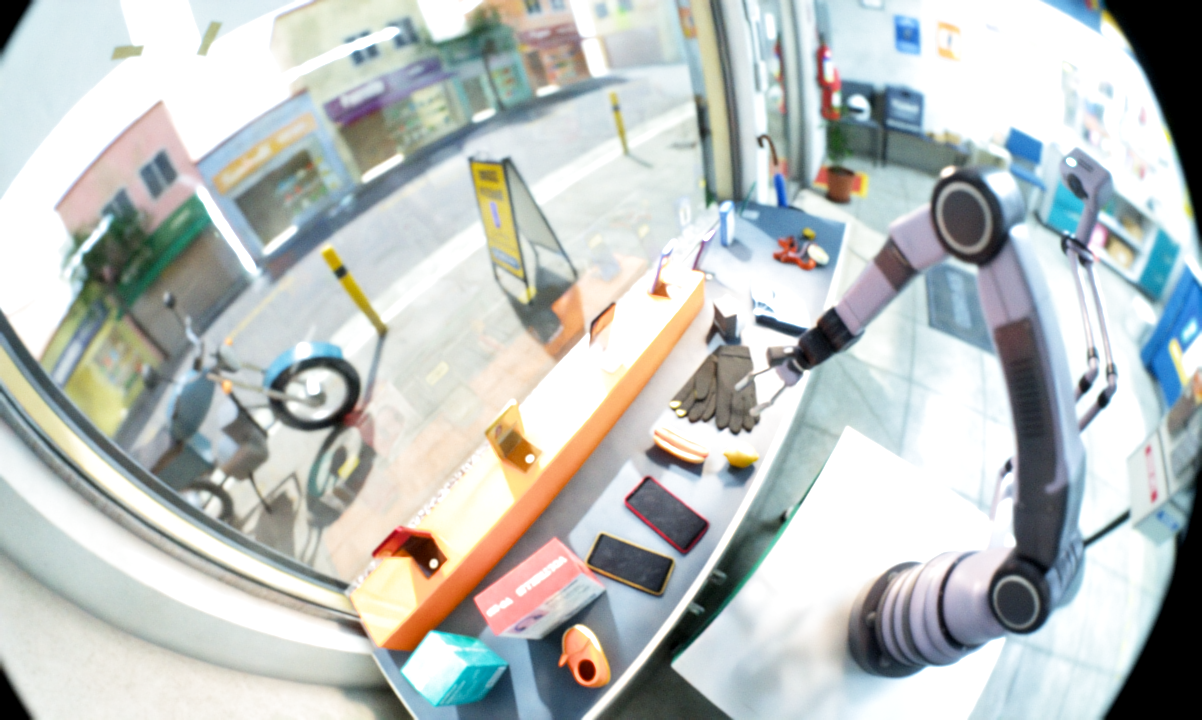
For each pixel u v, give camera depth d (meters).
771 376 0.786
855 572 0.426
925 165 2.242
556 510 0.723
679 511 0.640
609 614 0.549
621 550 0.620
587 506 0.711
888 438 1.035
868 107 2.278
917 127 1.873
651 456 0.748
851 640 0.344
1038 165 1.015
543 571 0.466
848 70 2.215
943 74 1.438
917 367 1.157
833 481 0.549
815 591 0.436
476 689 0.444
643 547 0.613
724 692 0.377
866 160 2.608
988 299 0.156
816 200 2.259
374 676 0.584
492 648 0.545
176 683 0.167
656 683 0.789
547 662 0.509
